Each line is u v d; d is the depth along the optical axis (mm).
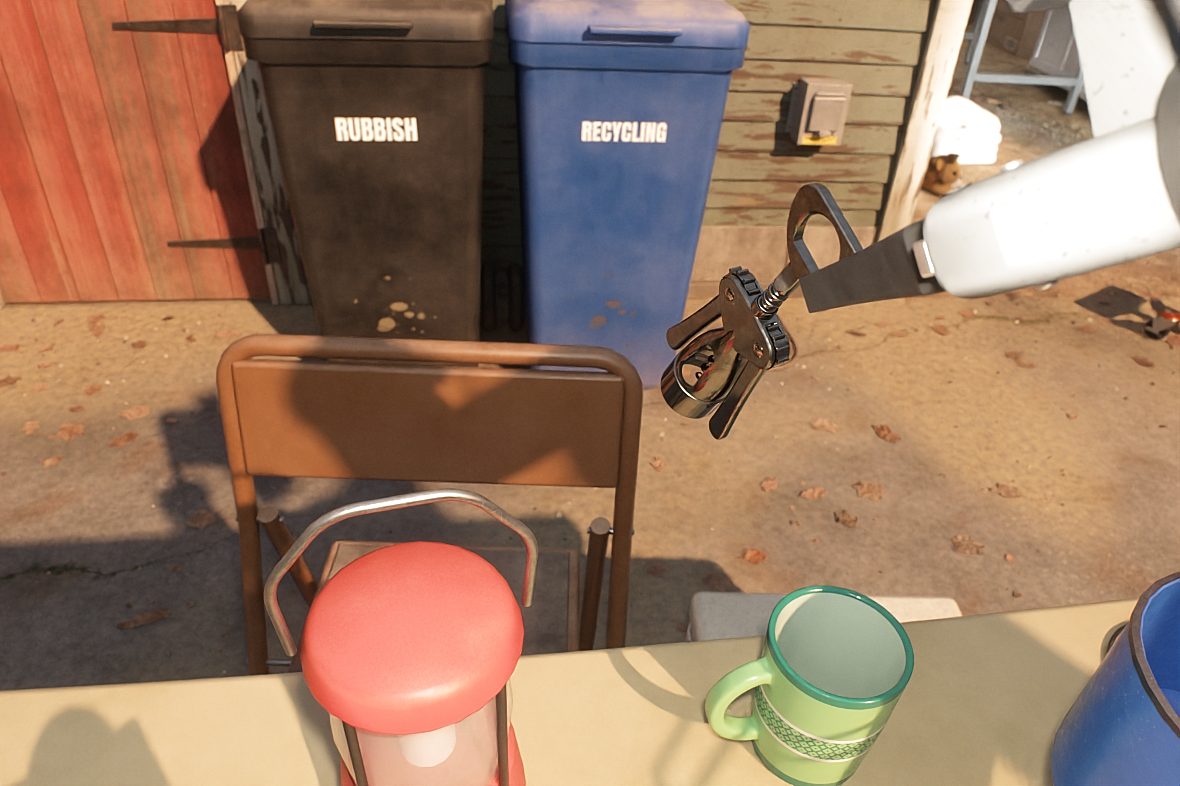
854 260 287
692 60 1589
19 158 2125
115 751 523
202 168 2201
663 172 1753
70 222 2244
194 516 1696
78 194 2201
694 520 1767
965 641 633
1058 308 2686
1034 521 1812
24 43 1966
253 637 895
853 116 2320
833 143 2284
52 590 1516
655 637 1505
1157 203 179
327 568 1014
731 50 1585
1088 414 2176
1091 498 1886
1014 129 4464
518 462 835
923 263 217
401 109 1607
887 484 1896
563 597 990
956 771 541
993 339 2489
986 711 581
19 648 1405
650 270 1907
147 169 2184
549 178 1734
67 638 1430
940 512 1824
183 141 2153
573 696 578
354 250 1793
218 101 2105
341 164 1665
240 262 2373
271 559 1614
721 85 1646
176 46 2015
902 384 2253
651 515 1774
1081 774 388
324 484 1804
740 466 1926
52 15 1938
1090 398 2242
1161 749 337
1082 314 2660
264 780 514
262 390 798
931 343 2449
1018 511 1838
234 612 1501
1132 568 1702
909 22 2180
